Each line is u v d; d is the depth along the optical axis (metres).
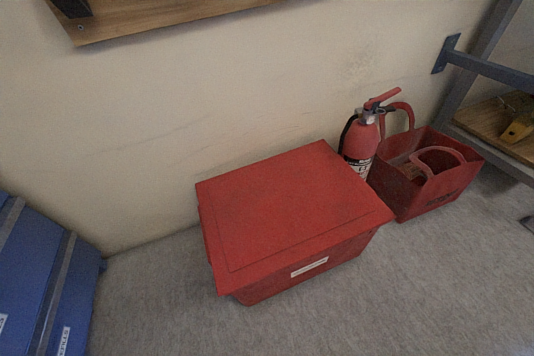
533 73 1.167
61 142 0.593
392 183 0.880
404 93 0.928
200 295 0.828
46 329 0.566
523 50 1.009
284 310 0.766
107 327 0.790
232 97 0.675
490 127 0.979
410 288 0.769
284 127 0.826
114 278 0.908
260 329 0.736
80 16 0.414
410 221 0.933
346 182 0.727
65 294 0.681
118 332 0.776
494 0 0.769
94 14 0.438
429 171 0.797
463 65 0.794
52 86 0.506
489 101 1.104
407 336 0.683
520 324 0.673
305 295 0.790
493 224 0.887
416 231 0.902
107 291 0.875
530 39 0.974
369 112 0.723
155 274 0.900
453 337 0.670
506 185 0.998
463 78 0.909
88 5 0.410
